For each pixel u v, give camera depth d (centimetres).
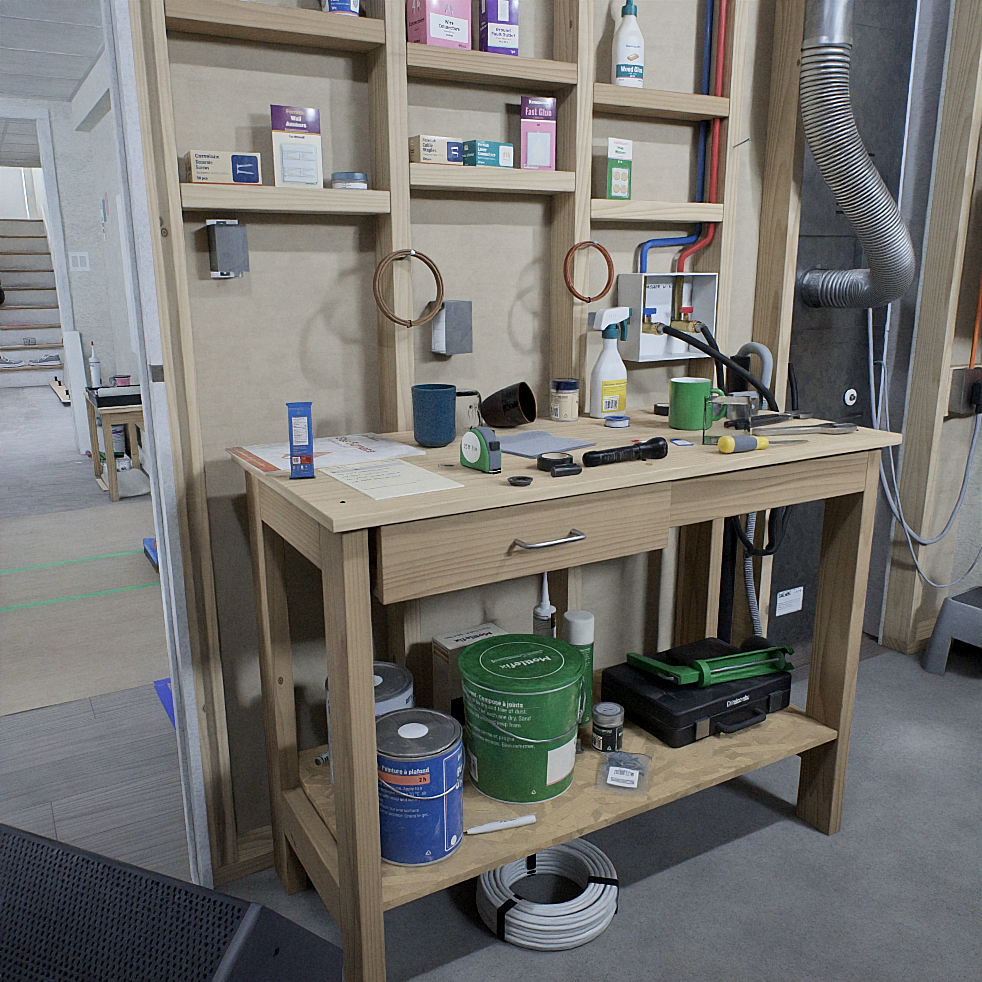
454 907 167.1
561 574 202.5
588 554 136.0
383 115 158.7
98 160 536.1
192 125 149.8
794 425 175.6
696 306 209.8
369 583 119.9
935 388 253.8
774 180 212.0
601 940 158.8
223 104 151.5
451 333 175.0
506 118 178.0
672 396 170.8
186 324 147.8
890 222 203.5
